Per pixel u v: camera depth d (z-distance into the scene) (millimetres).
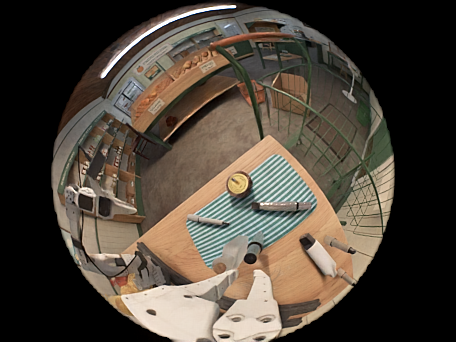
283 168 188
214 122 1457
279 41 582
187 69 900
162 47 567
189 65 865
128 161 1997
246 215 191
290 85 1035
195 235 219
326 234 112
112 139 1591
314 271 91
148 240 284
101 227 731
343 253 68
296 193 164
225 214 208
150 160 1961
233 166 236
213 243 197
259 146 225
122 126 2151
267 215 175
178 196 1308
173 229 251
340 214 421
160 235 265
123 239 1011
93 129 982
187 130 1674
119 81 1576
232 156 1160
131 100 2296
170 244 241
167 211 1320
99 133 1194
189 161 1408
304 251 123
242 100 1394
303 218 145
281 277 119
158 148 1946
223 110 1475
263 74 1467
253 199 195
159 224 279
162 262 225
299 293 78
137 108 1167
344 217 346
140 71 732
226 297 132
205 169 1254
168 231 257
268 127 1085
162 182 1540
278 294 100
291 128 965
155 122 1203
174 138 1774
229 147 1212
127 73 1562
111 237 815
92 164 72
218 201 223
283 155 197
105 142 1472
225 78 1481
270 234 162
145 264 159
